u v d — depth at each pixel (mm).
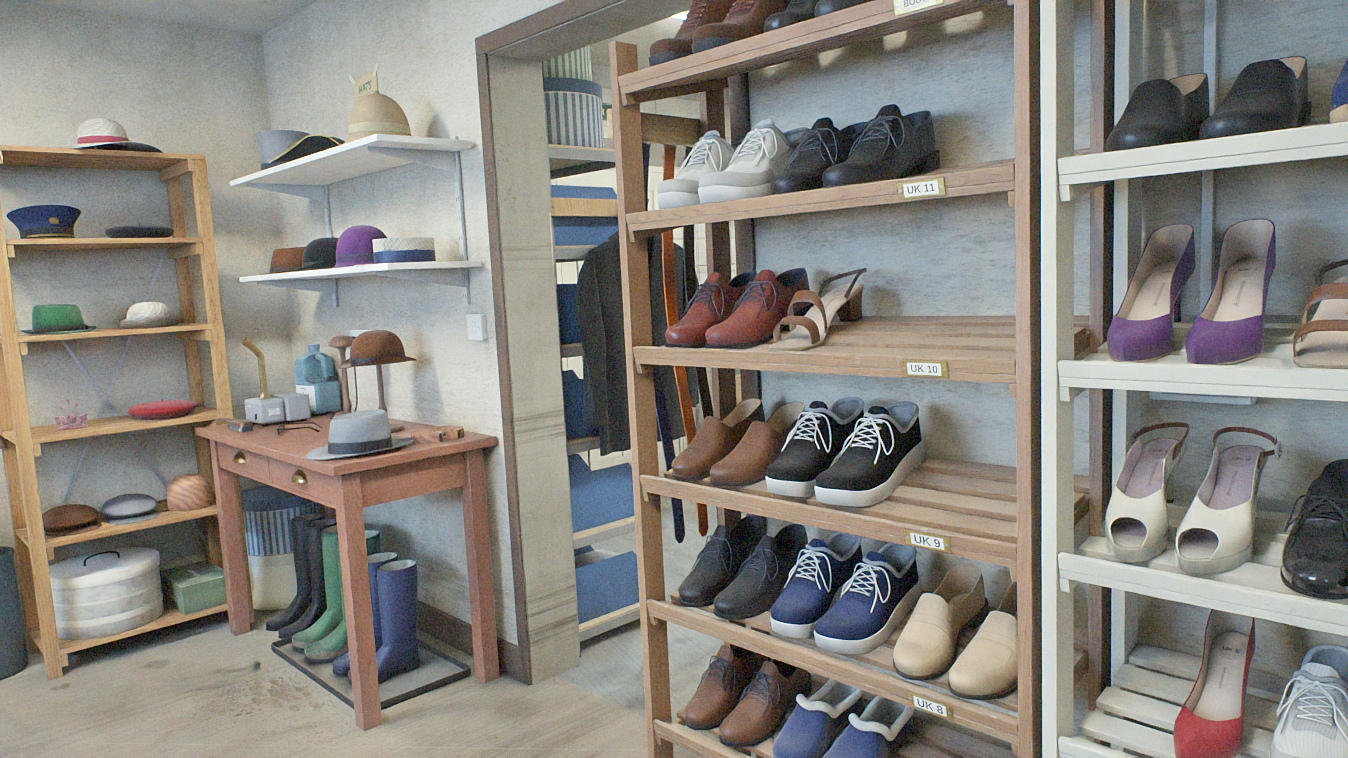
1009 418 1709
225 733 2809
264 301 4120
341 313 3789
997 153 1667
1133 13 1390
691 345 1856
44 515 3404
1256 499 1252
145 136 3759
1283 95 1135
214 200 3954
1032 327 1287
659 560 1995
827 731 1824
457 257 3073
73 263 3607
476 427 3109
